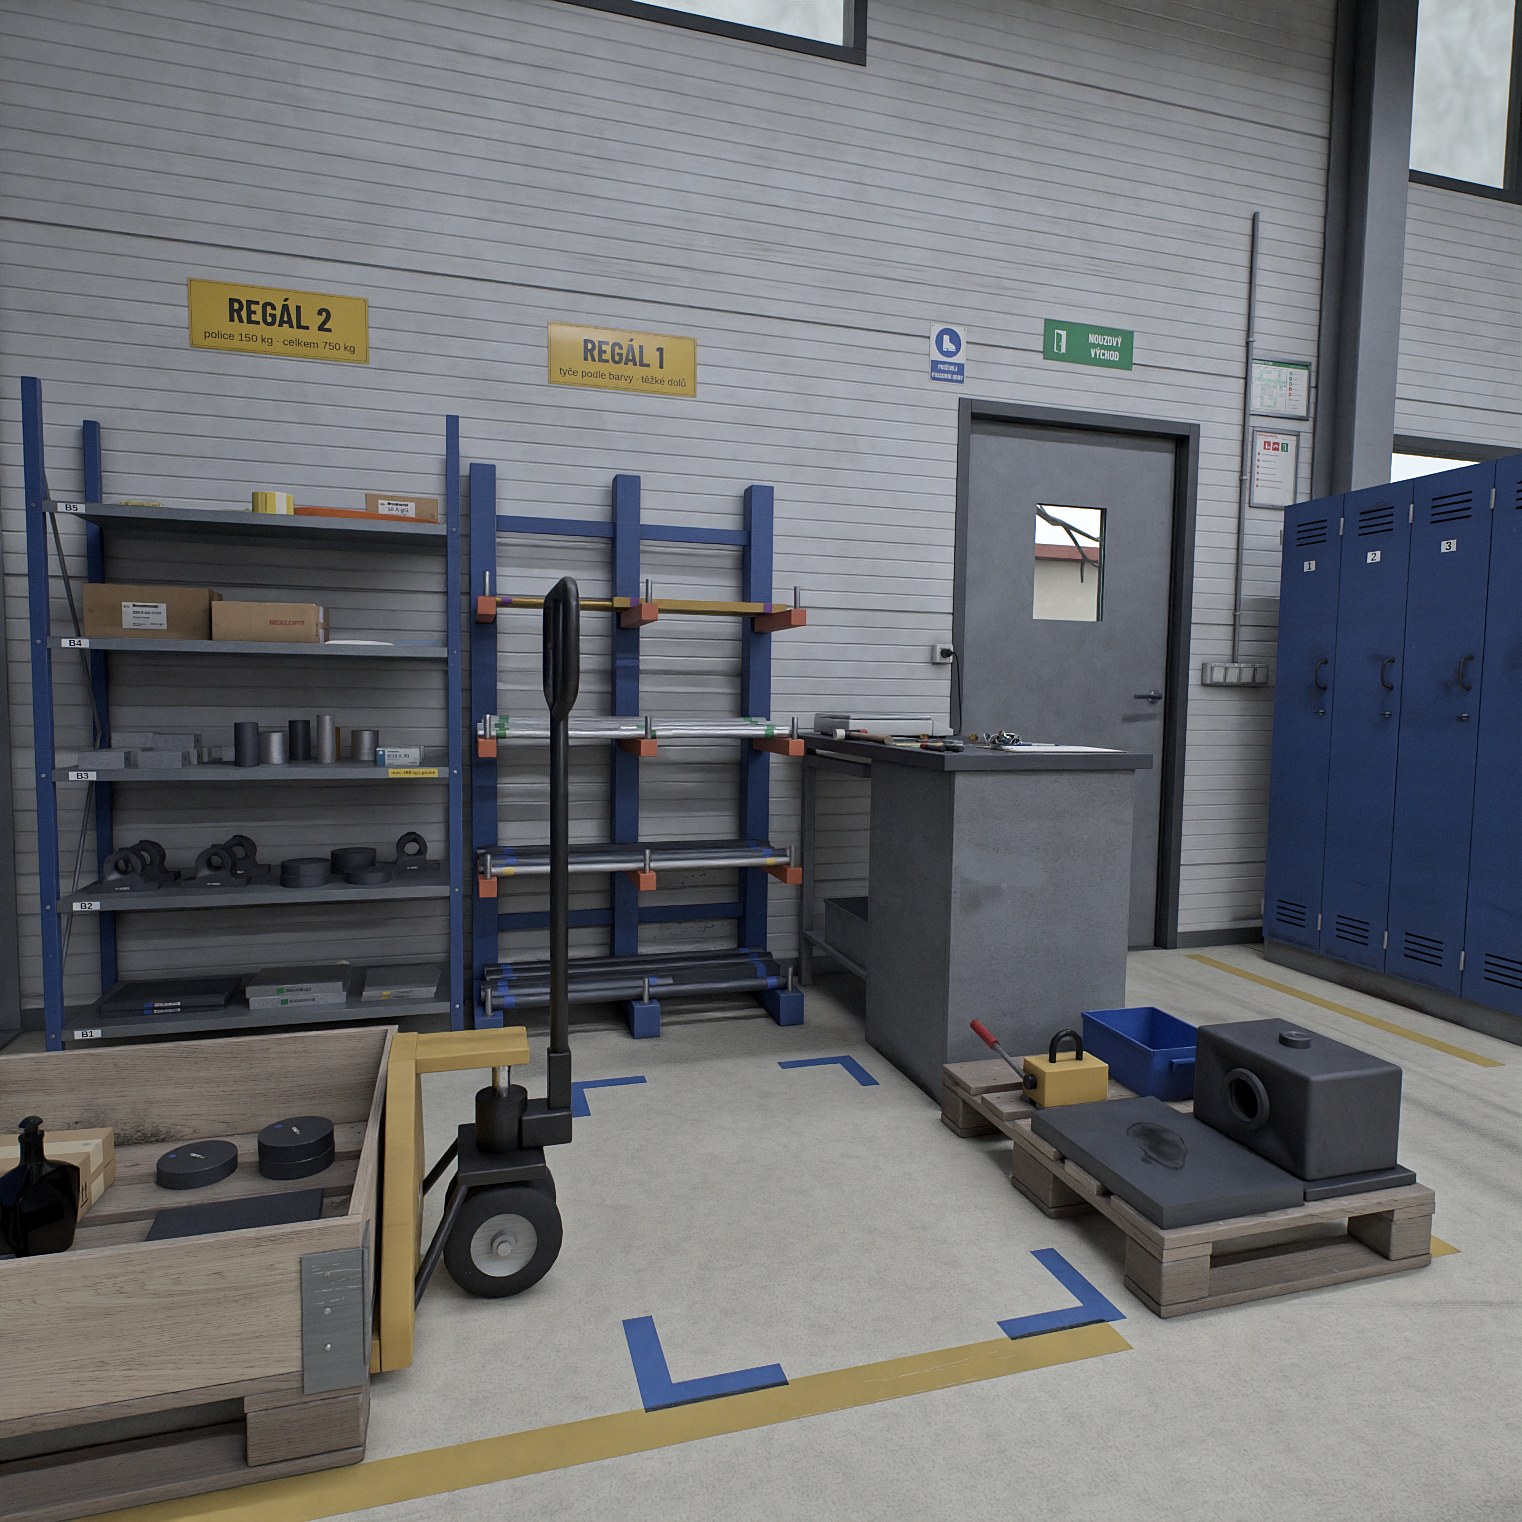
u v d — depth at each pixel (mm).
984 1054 2505
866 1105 2512
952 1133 2359
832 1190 2079
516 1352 1557
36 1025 2959
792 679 3568
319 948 3175
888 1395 1473
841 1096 2566
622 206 3279
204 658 3021
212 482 2993
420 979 2965
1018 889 2499
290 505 2685
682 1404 1448
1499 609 3046
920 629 3701
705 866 3047
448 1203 1627
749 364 3439
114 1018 2669
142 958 3031
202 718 3031
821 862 3652
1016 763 2448
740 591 3489
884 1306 1688
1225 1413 1446
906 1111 2479
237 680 3051
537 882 3359
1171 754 4083
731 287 3402
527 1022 3101
